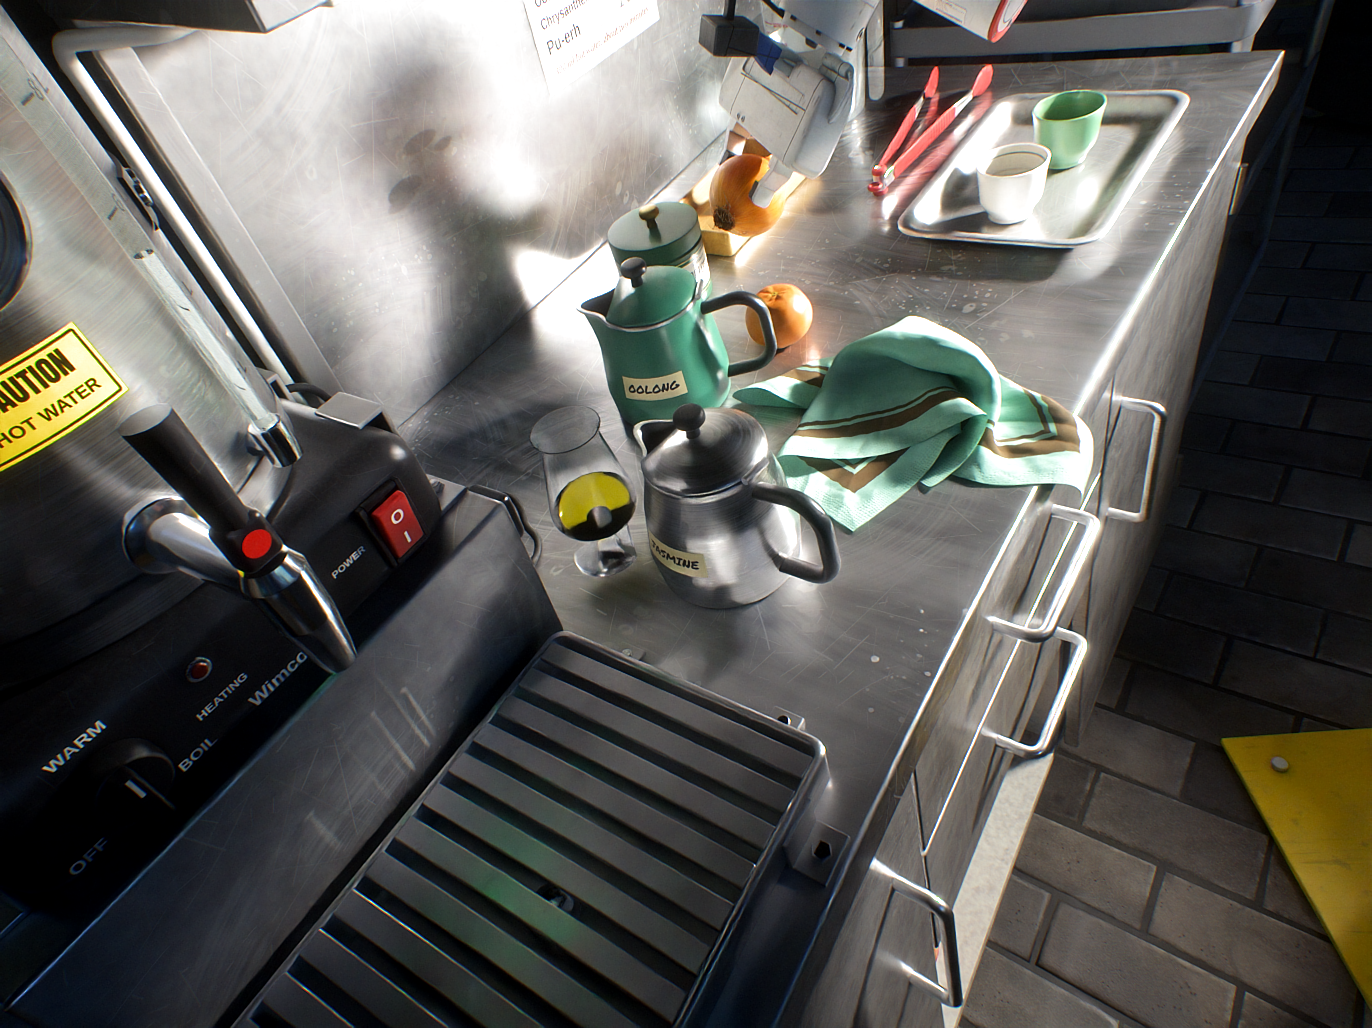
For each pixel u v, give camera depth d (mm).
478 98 947
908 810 686
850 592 687
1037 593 890
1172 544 1747
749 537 657
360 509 533
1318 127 2602
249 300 796
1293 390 1960
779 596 699
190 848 502
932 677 623
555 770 596
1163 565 1719
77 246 418
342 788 573
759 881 521
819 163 854
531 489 852
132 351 439
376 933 549
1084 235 942
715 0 1221
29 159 403
